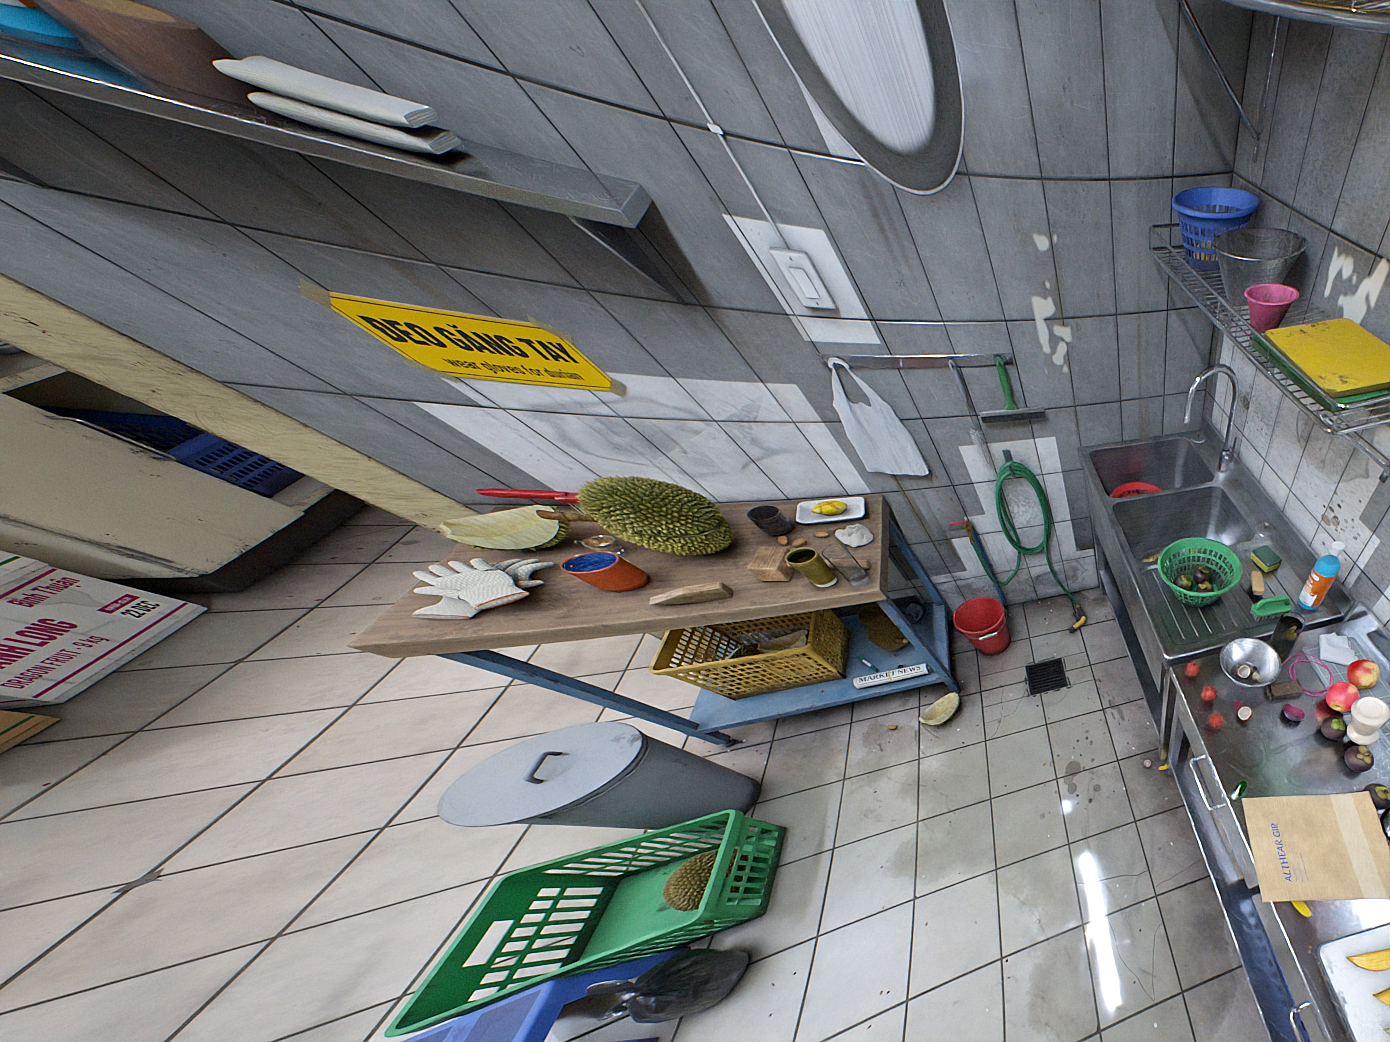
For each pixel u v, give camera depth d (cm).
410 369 130.5
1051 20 110.9
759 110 109.7
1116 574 162.6
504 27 102.9
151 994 152.6
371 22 102.6
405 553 241.9
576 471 148.8
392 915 158.6
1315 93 104.5
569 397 136.3
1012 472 167.7
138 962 156.5
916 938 148.1
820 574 135.5
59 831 175.3
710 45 105.0
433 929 155.9
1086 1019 136.6
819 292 125.9
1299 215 112.4
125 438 217.7
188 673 204.2
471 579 129.7
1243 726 101.5
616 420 140.9
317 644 212.3
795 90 108.9
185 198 113.8
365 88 103.4
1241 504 155.1
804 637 189.6
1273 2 75.6
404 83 105.9
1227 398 161.6
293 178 112.2
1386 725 102.7
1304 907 79.1
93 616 205.8
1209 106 125.4
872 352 138.9
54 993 154.2
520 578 134.3
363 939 155.7
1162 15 115.1
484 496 150.9
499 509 151.7
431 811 175.1
